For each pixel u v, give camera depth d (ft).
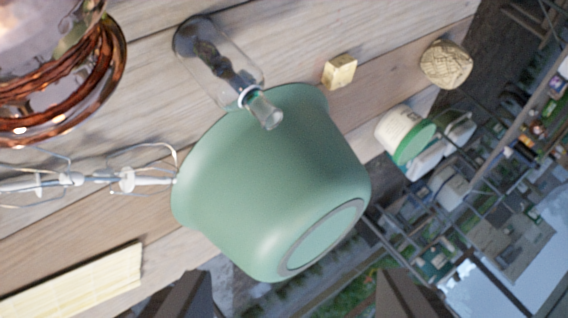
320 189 1.511
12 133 0.681
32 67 0.534
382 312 0.365
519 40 13.089
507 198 17.736
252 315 14.201
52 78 0.621
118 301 2.049
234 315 13.656
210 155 1.584
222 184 1.569
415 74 2.450
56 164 1.199
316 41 1.612
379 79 2.189
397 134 2.501
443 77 2.240
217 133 1.569
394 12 1.820
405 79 2.406
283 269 1.688
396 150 2.510
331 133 1.691
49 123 0.692
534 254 16.094
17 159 1.090
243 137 1.570
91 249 1.603
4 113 0.638
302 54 1.614
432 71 2.282
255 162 1.539
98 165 1.321
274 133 1.576
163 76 1.245
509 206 17.476
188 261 2.243
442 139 11.861
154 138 1.410
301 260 1.791
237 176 1.547
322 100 1.885
